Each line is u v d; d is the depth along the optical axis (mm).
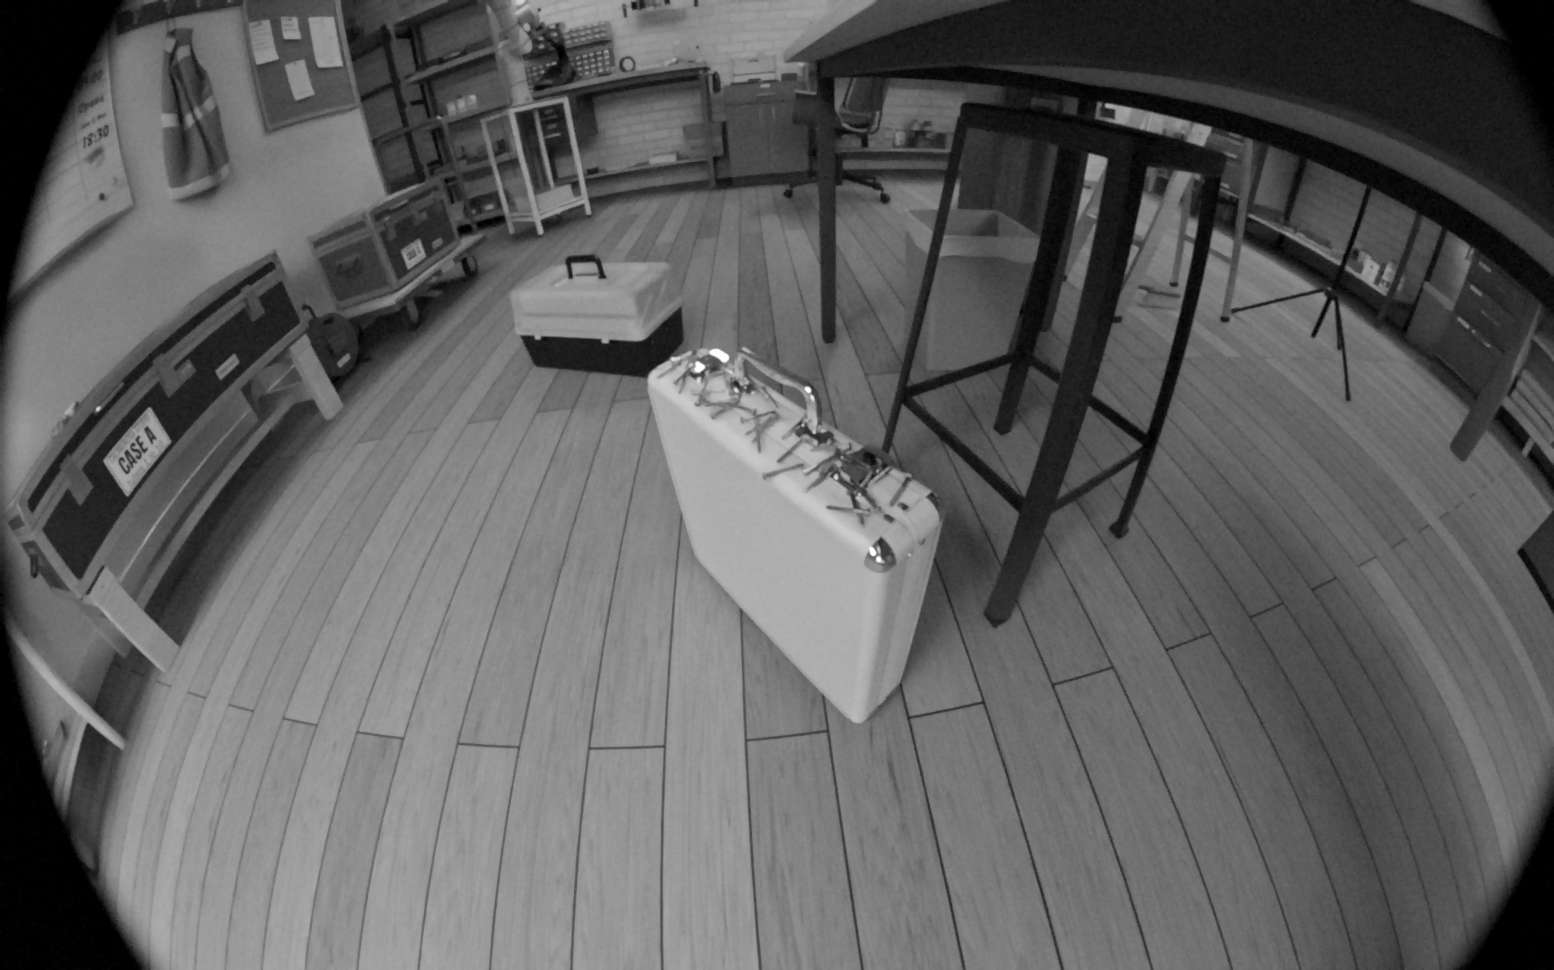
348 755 524
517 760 562
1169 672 612
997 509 886
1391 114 56
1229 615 665
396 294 1582
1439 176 181
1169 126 3385
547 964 375
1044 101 433
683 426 548
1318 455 953
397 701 606
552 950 389
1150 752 531
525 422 1164
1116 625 684
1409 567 645
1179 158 361
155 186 603
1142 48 145
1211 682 586
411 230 1654
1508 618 432
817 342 1393
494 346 1534
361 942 331
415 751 551
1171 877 405
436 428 1174
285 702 564
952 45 317
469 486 988
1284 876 352
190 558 791
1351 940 237
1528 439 882
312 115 1315
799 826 515
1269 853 383
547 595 773
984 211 1203
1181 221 1601
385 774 516
